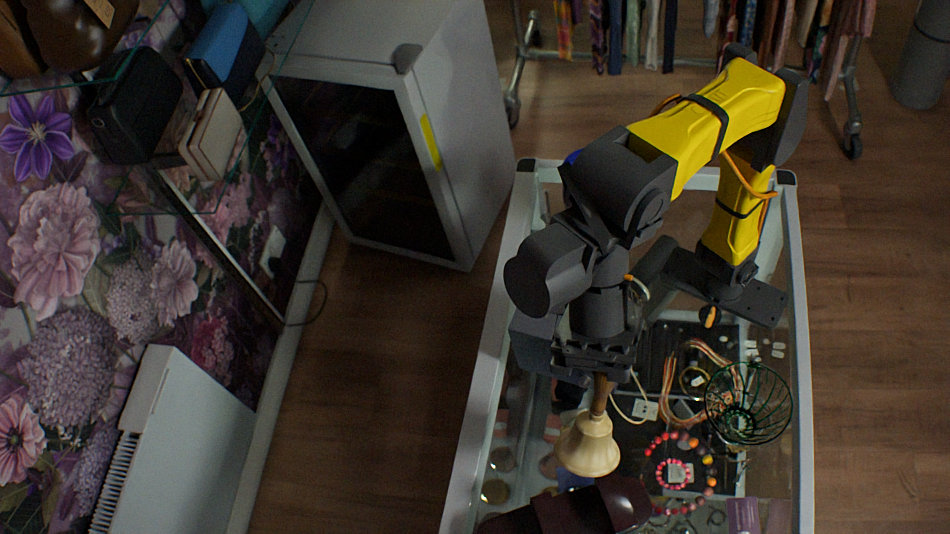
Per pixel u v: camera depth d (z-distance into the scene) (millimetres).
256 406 1918
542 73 2695
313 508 1824
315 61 1607
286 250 2104
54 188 1163
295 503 1841
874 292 1873
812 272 1956
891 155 2148
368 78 1543
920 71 2120
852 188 2102
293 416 2006
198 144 1182
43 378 1134
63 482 1168
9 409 1051
